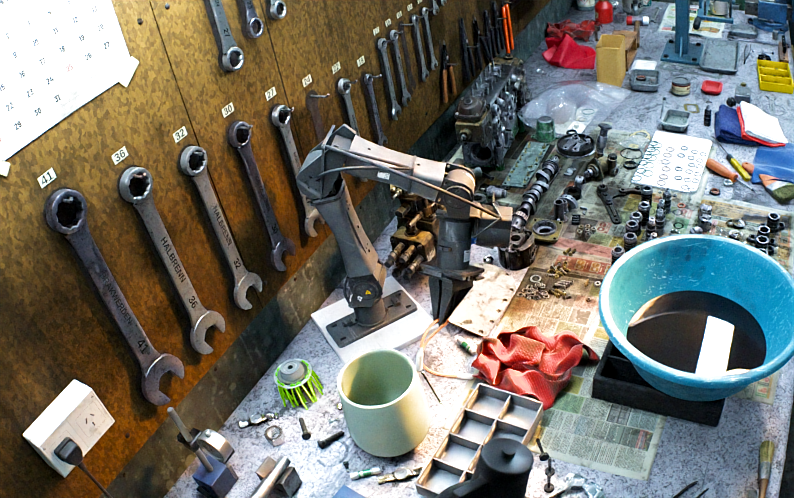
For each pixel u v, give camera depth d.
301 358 1.360
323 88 1.321
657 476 0.987
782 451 0.958
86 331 0.903
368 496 1.065
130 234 0.954
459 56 1.852
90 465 0.932
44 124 0.781
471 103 1.636
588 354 1.216
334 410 1.232
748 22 2.454
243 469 1.148
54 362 0.855
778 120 1.795
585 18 2.697
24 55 0.729
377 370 1.156
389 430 1.047
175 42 0.959
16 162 0.754
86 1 0.794
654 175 1.660
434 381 1.250
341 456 1.142
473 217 1.168
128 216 0.944
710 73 2.109
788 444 1.857
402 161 1.137
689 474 0.974
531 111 2.063
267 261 1.261
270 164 1.220
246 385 1.292
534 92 2.172
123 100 0.895
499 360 1.225
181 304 1.074
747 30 2.384
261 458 1.164
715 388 0.949
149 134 0.952
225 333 1.187
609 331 1.029
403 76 1.566
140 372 1.011
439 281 1.212
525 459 0.483
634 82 2.123
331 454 1.149
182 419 1.139
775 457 0.952
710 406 1.010
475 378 1.236
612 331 1.024
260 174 1.200
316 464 1.136
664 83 2.091
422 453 1.120
